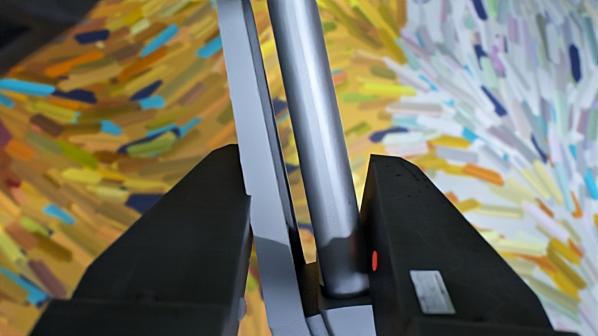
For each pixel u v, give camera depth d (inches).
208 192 5.16
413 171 5.85
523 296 4.28
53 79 12.40
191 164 12.18
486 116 13.42
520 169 13.10
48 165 11.80
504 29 14.25
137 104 12.46
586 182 13.20
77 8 2.46
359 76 13.34
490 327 3.63
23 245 11.25
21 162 11.76
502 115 13.48
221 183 5.31
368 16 13.88
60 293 11.06
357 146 12.78
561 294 12.29
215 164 5.62
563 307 12.20
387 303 4.51
